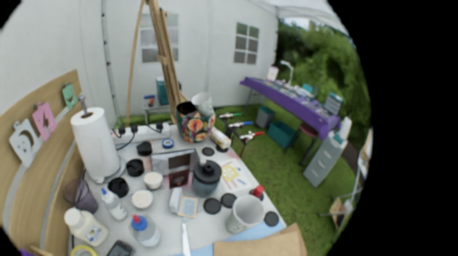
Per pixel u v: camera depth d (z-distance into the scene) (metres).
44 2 0.265
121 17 1.401
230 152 0.570
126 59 1.740
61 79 0.371
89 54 1.069
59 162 0.329
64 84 0.394
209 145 0.613
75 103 0.455
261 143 1.722
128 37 1.580
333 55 1.402
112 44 1.578
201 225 0.323
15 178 0.242
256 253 0.219
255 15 1.645
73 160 0.417
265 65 2.220
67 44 0.654
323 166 0.892
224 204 0.367
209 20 1.644
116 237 0.284
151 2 0.644
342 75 1.442
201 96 0.567
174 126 0.750
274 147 1.658
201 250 0.260
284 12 1.437
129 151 0.584
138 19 0.696
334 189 0.836
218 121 2.240
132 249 0.246
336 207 0.548
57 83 0.348
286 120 2.294
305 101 1.247
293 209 0.876
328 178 1.008
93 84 1.199
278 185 1.151
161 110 2.301
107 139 0.407
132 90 2.005
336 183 0.880
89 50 1.060
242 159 1.519
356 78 0.906
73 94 0.439
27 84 0.349
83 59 0.944
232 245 0.255
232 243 0.260
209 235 0.295
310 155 1.433
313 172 1.023
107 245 0.260
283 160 1.432
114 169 0.461
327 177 1.022
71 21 0.631
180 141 0.641
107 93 1.700
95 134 0.361
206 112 0.539
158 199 0.397
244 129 2.050
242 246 0.246
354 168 0.863
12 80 0.250
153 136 0.642
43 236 0.261
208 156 0.554
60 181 0.314
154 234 0.224
